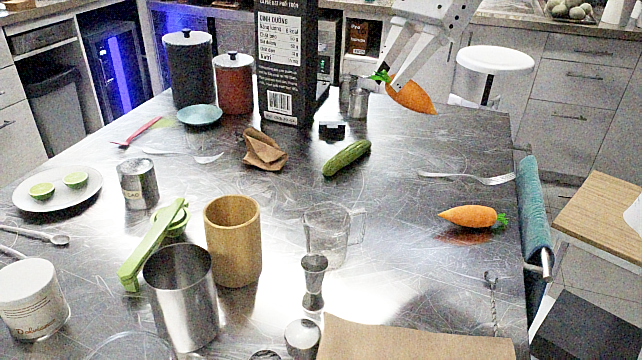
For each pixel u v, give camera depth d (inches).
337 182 37.00
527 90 91.79
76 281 26.96
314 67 43.86
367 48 101.57
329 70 101.89
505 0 102.03
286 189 35.91
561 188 100.08
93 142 41.44
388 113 48.89
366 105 47.12
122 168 32.87
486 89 81.39
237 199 27.07
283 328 24.53
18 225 31.17
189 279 24.69
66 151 39.91
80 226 31.28
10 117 81.45
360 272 28.33
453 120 47.88
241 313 25.31
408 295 26.83
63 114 94.80
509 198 35.79
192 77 46.86
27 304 22.10
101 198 34.13
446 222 32.92
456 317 25.54
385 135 44.43
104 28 102.33
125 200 32.92
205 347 23.37
